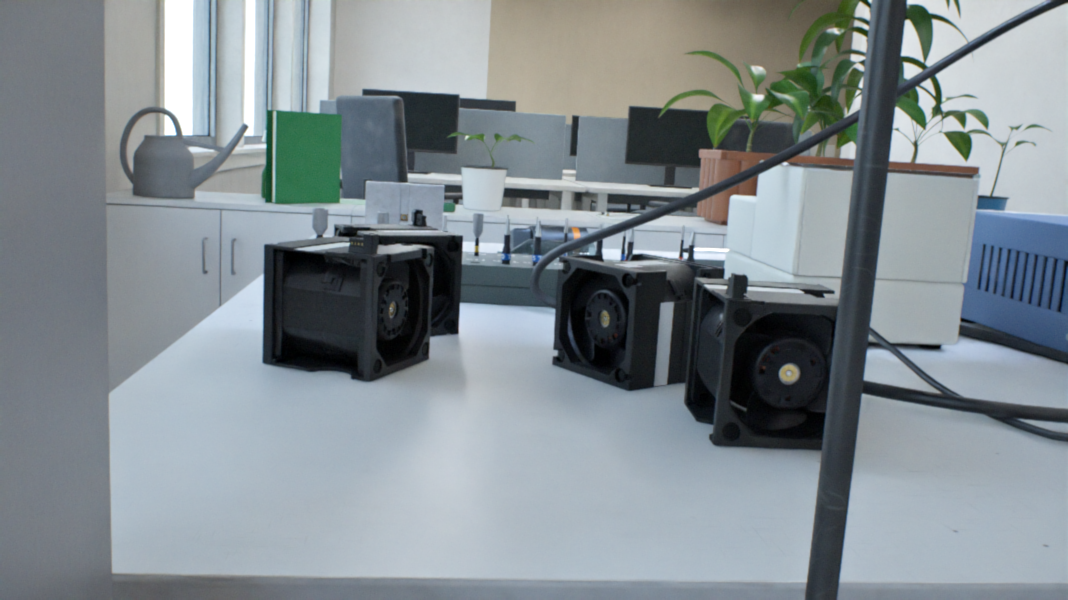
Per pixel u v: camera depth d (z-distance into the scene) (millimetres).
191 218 2779
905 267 631
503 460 372
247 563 271
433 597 269
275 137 2837
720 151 3005
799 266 623
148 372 469
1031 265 677
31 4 191
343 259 482
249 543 284
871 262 201
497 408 444
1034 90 4477
